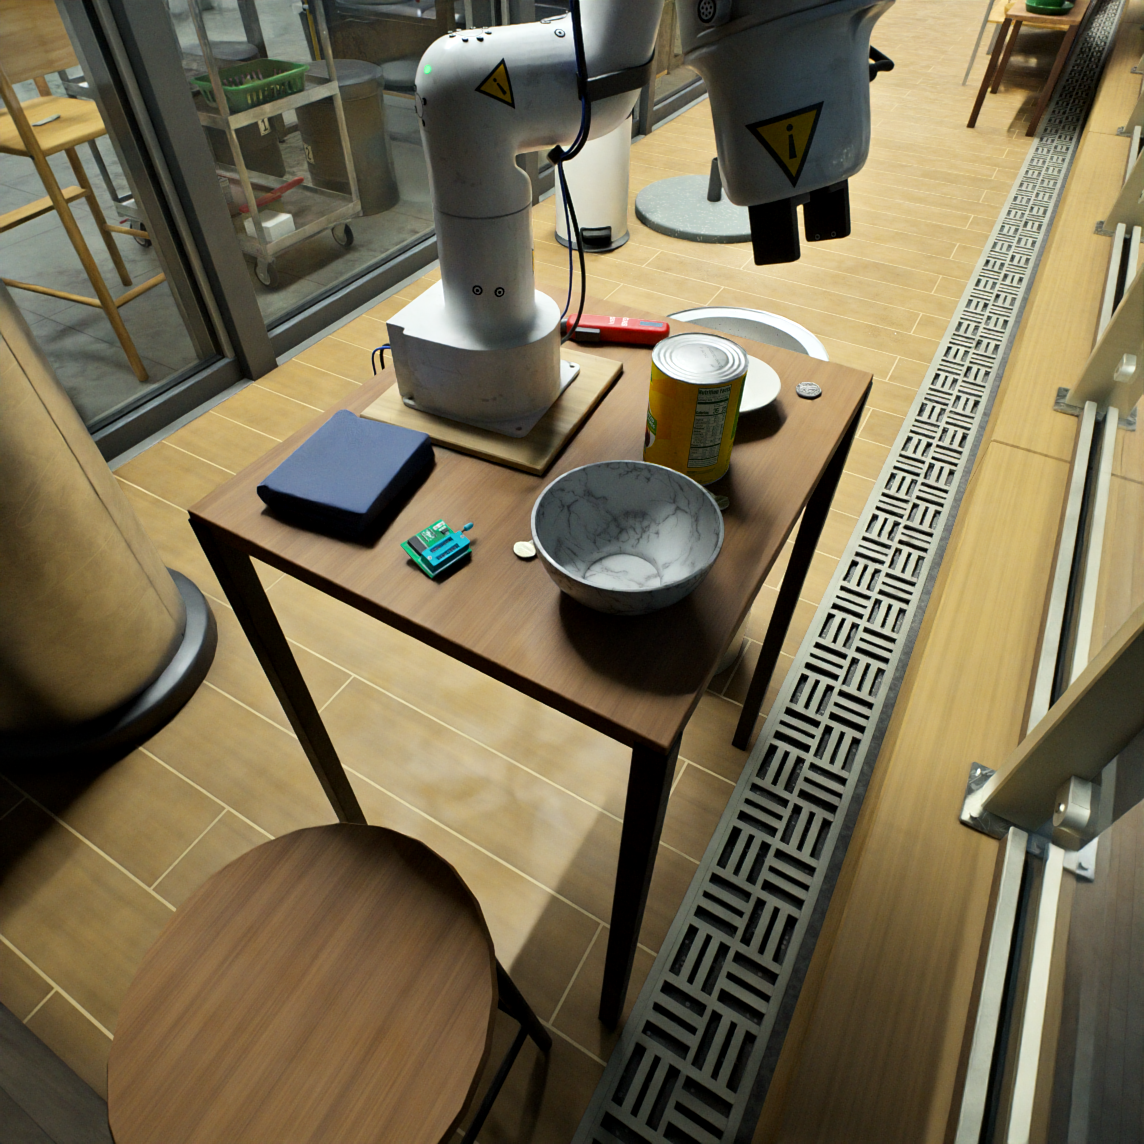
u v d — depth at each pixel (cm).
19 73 163.2
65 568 106.4
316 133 263.3
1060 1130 82.4
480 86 50.5
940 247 265.3
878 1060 80.4
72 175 312.9
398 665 138.2
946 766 104.7
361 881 66.7
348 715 130.8
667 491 55.2
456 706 132.1
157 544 160.3
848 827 116.8
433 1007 59.8
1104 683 77.7
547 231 274.2
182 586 144.2
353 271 250.3
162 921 106.9
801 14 24.9
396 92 373.4
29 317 228.9
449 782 122.0
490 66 50.4
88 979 101.7
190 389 191.5
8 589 101.4
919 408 195.9
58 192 173.6
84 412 194.1
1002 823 98.1
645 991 100.7
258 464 64.9
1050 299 200.9
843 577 153.8
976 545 135.3
